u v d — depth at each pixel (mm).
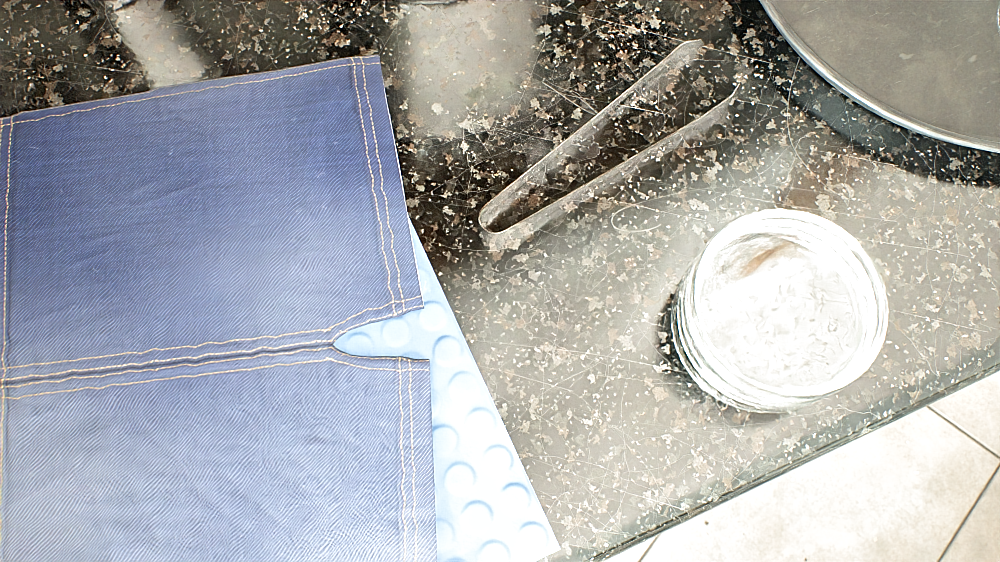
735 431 492
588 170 533
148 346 497
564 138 538
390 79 548
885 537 1364
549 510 480
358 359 496
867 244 522
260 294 505
